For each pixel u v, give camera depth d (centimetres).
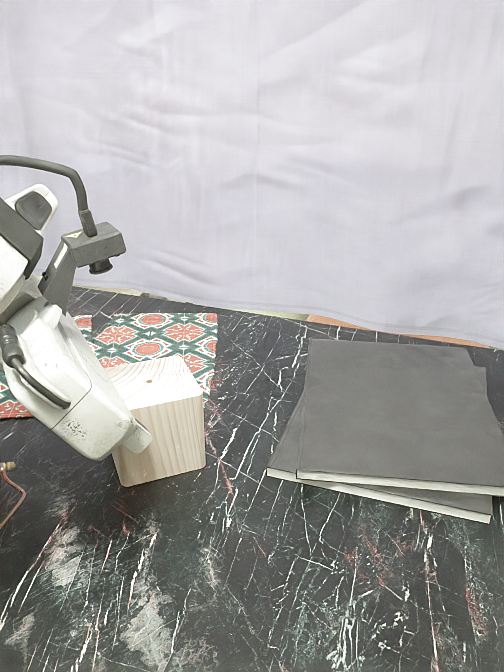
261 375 61.4
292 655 33.0
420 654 33.1
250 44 63.5
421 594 36.7
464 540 40.8
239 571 38.3
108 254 39.8
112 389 38.8
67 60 71.3
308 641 33.8
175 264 77.6
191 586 37.3
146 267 80.3
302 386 59.5
